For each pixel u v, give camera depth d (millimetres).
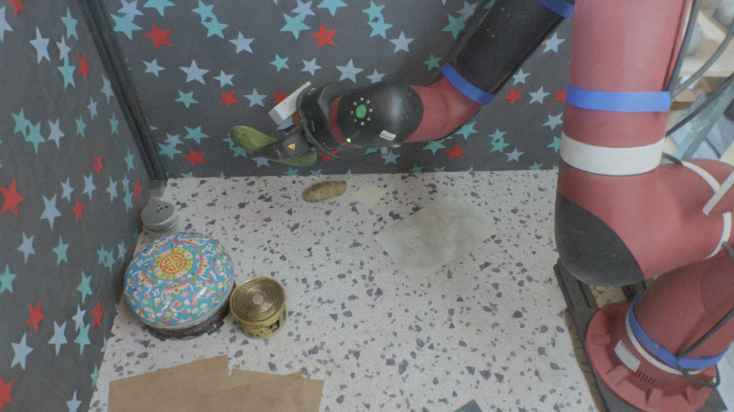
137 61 926
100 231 867
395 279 1001
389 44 941
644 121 502
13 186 630
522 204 1153
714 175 613
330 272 1005
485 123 1106
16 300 629
